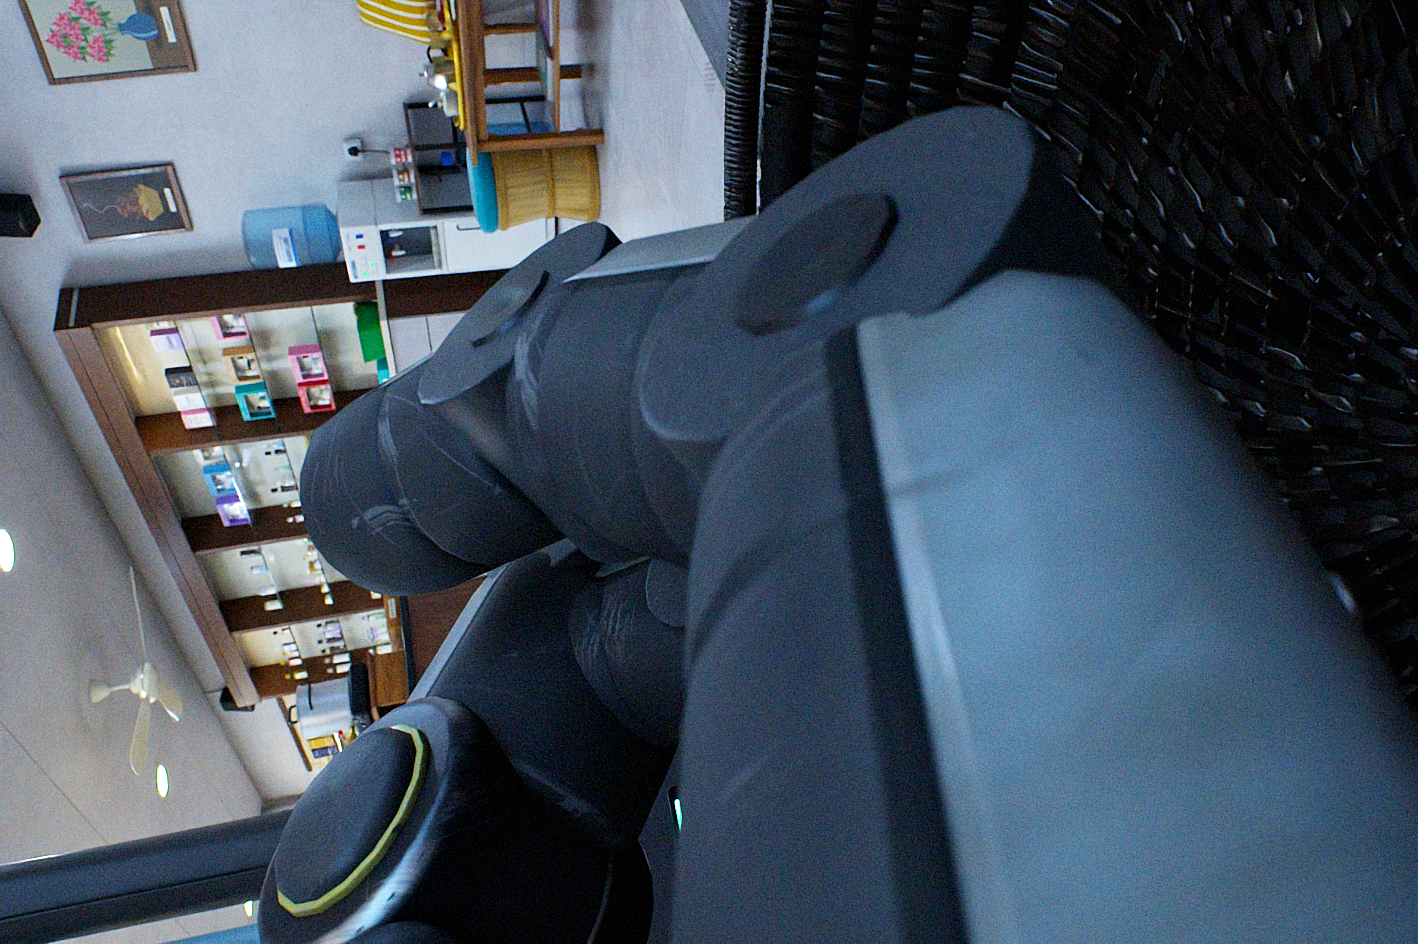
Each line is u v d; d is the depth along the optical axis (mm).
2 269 4766
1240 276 190
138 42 4157
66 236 4732
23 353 5122
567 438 70
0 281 4809
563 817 104
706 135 2439
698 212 2594
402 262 4955
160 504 5767
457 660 113
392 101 4659
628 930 105
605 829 107
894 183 53
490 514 91
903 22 223
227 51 4302
